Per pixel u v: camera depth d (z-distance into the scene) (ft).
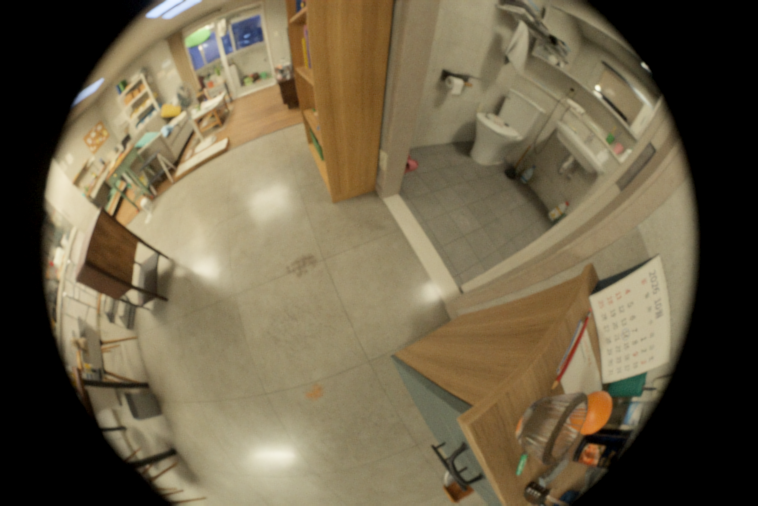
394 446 1.909
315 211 3.850
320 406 2.239
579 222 0.945
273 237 3.540
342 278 3.253
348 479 1.475
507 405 0.385
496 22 1.427
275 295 3.038
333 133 2.475
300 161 4.575
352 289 3.176
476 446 0.318
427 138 4.873
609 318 0.387
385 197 4.058
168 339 2.250
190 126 5.535
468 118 4.560
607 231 0.512
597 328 0.458
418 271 3.369
